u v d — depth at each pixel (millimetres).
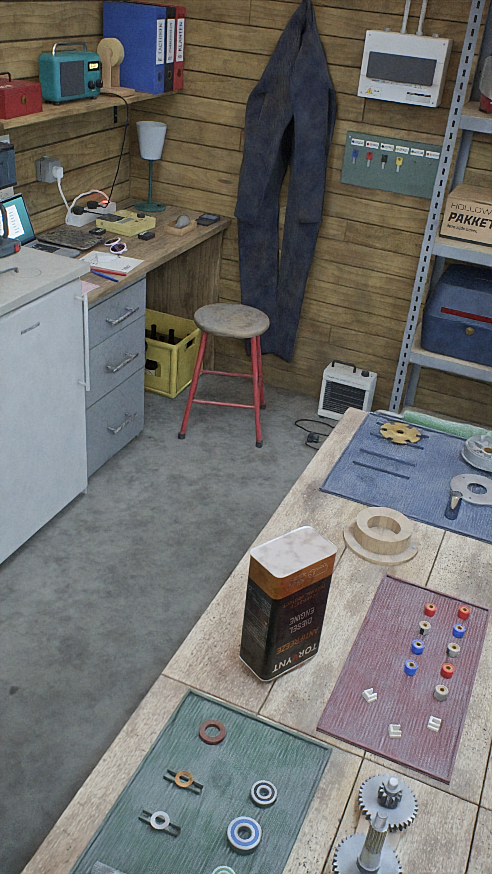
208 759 990
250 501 2964
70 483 2758
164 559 2641
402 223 3177
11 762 1946
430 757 1021
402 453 1660
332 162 3178
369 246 3276
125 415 3077
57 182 3088
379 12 2864
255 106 3074
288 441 3357
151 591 2504
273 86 2999
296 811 939
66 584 2499
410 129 3001
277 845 901
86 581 2519
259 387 3378
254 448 3286
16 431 2366
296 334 3603
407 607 1259
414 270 3245
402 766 1008
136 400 3129
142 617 2404
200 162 3407
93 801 931
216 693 1083
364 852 826
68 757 1971
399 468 1608
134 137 3478
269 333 3615
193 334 3577
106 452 3015
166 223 3322
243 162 3202
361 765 1035
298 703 1080
